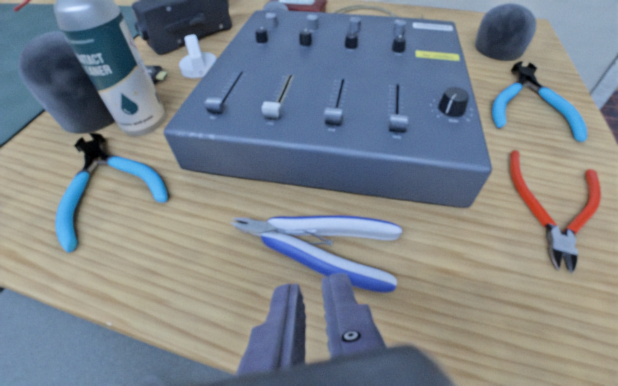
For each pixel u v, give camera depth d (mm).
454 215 253
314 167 245
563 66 396
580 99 349
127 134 332
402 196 250
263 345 84
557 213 250
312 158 238
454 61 302
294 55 318
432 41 330
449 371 181
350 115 252
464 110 245
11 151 324
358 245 239
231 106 265
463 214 253
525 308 203
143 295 218
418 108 255
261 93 276
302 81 286
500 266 223
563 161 287
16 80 416
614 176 273
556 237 227
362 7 525
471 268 223
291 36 346
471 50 426
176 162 303
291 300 113
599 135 309
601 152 293
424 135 234
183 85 391
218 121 253
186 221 258
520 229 242
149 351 971
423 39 333
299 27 361
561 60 406
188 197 274
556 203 256
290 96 271
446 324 199
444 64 299
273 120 251
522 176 267
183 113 262
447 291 213
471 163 215
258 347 84
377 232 233
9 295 1098
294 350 84
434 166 219
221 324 204
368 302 211
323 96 270
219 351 193
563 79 376
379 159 225
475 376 179
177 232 251
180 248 242
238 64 310
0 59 462
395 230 230
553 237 227
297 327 96
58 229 243
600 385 172
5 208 273
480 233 241
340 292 110
